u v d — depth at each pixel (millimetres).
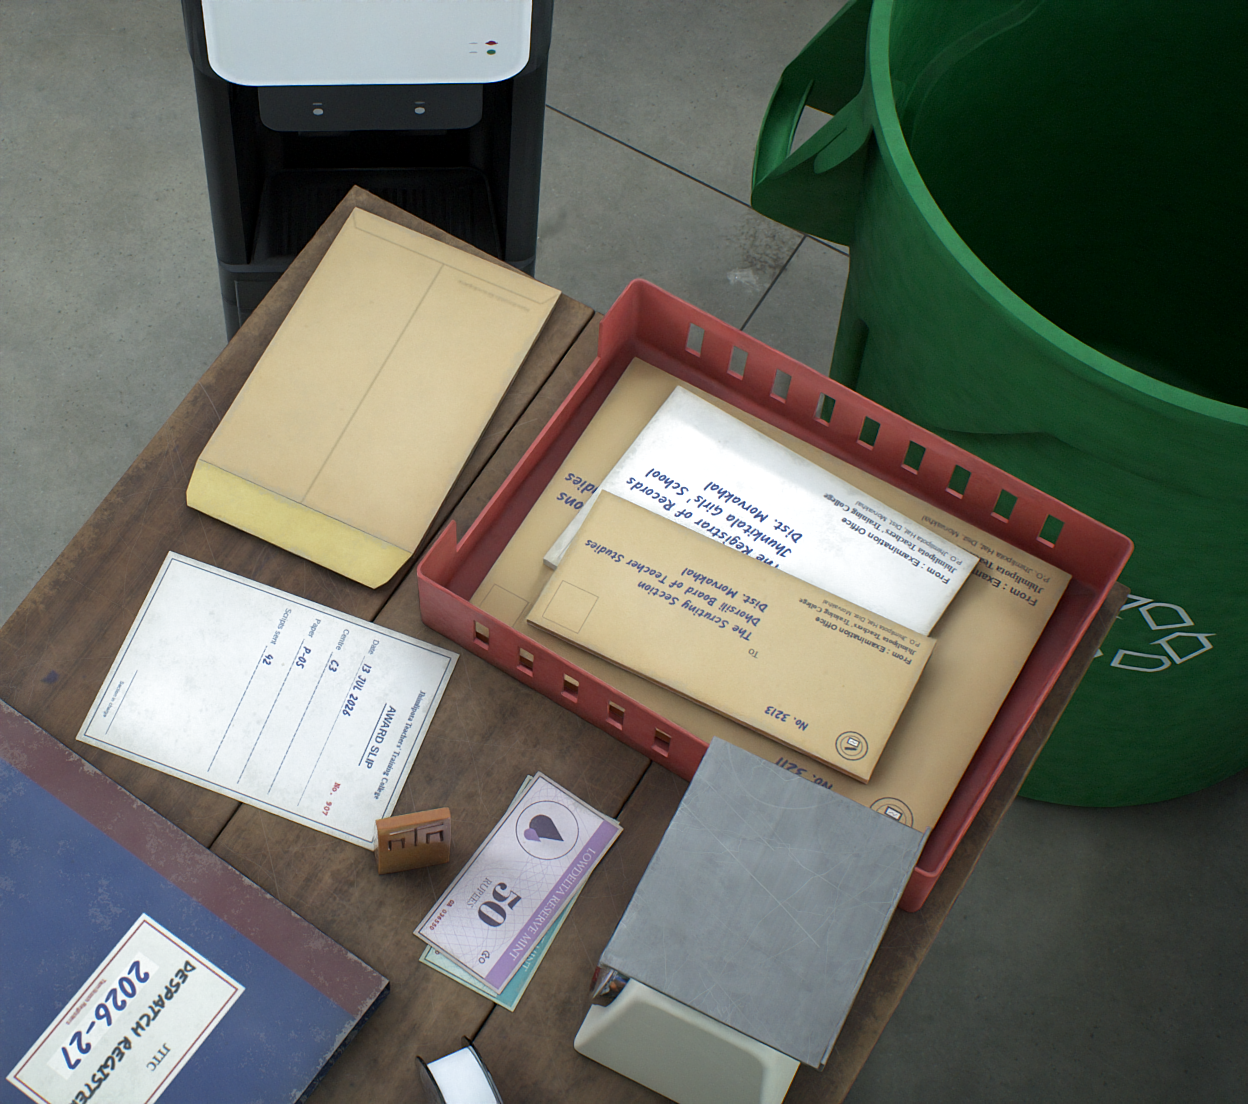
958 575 1670
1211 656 2098
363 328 1793
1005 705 1645
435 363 1778
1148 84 2311
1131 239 2503
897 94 2072
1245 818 2416
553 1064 1538
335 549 1707
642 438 1728
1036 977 2343
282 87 1892
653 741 1611
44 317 2721
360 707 1656
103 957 1554
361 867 1603
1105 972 2344
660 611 1655
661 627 1649
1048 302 2605
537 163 1990
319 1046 1524
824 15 2906
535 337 1788
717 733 1627
